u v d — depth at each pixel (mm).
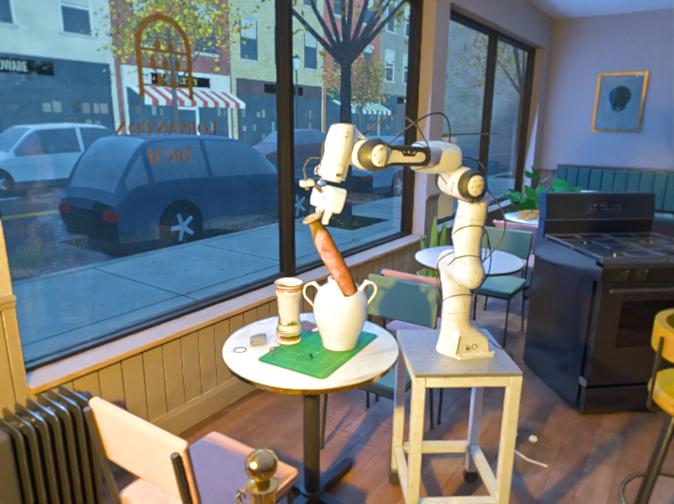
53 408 1860
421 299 2590
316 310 1949
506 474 1912
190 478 1315
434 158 1678
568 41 7442
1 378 1946
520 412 2937
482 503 1942
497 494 1950
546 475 2410
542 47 7210
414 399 1813
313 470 2149
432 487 2322
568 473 2425
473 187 1704
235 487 1649
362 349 2000
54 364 2212
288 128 3254
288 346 2013
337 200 1545
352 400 3047
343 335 1934
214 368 2866
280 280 2041
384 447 2606
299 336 2034
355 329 1940
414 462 1879
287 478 1702
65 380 2119
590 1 6370
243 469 1735
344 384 1729
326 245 1633
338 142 1568
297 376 1780
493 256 3444
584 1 6373
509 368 1837
